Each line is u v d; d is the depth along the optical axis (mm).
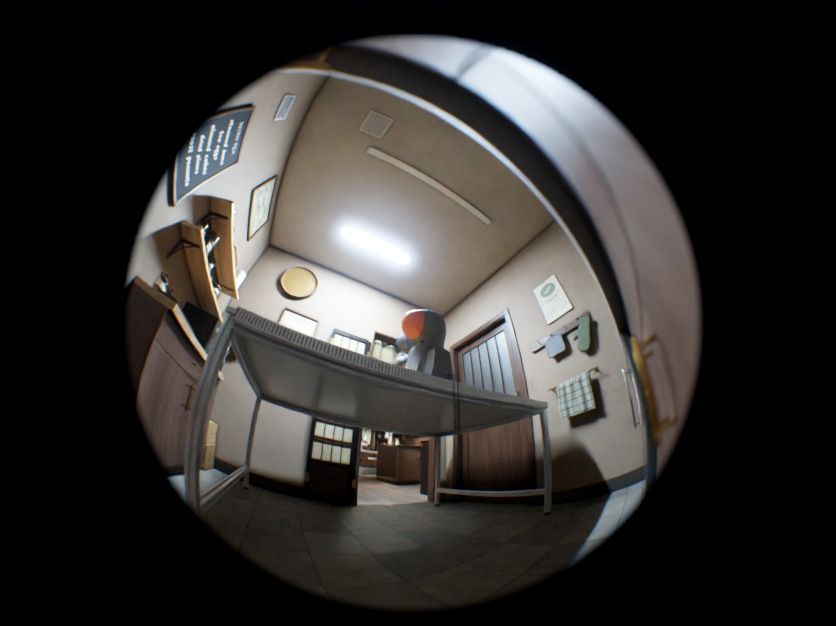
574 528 405
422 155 1537
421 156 1546
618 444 740
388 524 1000
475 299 2872
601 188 92
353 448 1700
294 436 1519
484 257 2496
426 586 263
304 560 310
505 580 216
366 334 2541
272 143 968
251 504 637
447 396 836
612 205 95
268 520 544
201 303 1071
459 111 145
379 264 2666
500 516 1015
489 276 2743
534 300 1965
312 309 2286
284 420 1543
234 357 1509
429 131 1324
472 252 2451
